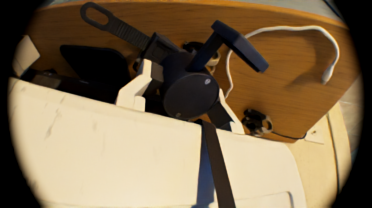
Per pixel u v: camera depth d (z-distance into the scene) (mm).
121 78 514
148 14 323
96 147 51
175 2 288
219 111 124
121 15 342
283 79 346
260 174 90
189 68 92
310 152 517
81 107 55
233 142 91
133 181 52
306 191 440
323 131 561
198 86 99
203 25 308
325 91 329
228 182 65
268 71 343
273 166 101
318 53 273
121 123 61
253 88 395
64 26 417
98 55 457
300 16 238
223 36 76
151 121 69
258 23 272
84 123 53
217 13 281
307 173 474
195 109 112
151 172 57
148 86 102
